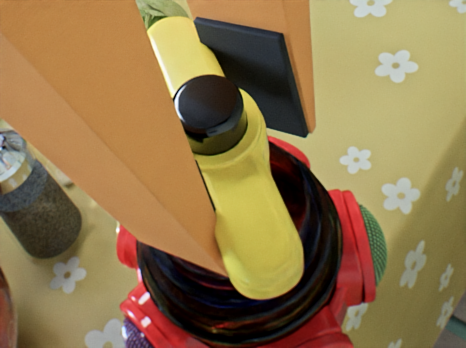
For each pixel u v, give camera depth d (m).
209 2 0.173
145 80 0.125
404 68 0.466
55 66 0.107
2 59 0.107
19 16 0.099
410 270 0.419
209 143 0.156
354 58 0.481
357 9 0.509
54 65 0.106
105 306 0.411
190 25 0.185
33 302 0.424
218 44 0.178
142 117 0.126
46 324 0.413
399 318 0.423
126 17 0.118
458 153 0.431
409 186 0.412
